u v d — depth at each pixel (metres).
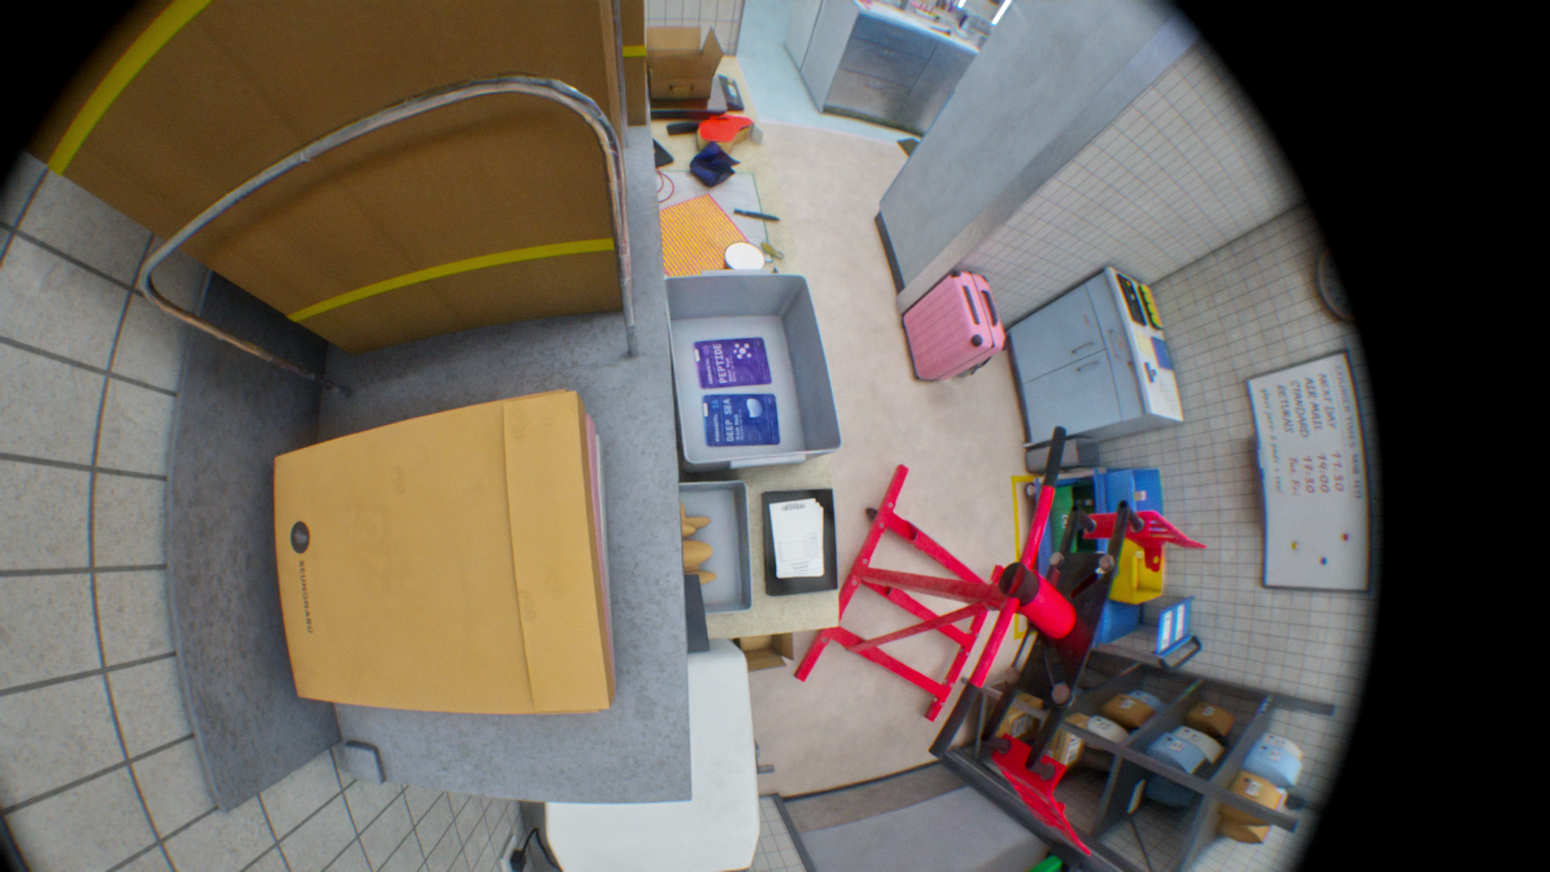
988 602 0.838
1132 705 0.978
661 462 0.318
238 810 0.168
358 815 0.308
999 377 1.805
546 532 0.239
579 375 0.321
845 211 1.839
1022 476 1.784
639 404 0.320
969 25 0.889
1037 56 0.421
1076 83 0.363
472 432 0.247
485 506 0.245
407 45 0.073
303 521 0.250
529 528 0.240
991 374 1.805
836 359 1.804
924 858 1.092
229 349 0.199
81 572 0.087
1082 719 1.049
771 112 1.872
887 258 1.818
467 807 0.552
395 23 0.062
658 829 0.372
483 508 0.245
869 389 1.799
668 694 0.312
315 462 0.251
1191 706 0.705
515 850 0.668
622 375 0.321
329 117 0.091
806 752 1.738
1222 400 0.639
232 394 0.209
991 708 1.530
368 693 0.244
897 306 1.816
